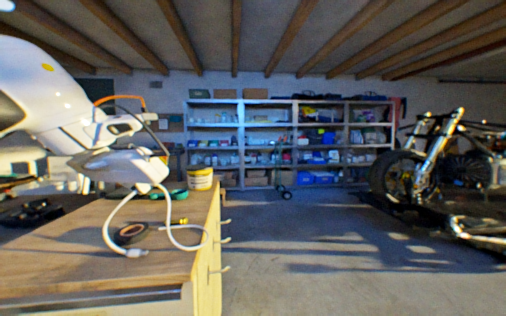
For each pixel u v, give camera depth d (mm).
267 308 880
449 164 1384
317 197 2409
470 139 1266
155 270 276
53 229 399
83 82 2830
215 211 641
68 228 403
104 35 1907
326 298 931
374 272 1103
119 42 2054
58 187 1921
